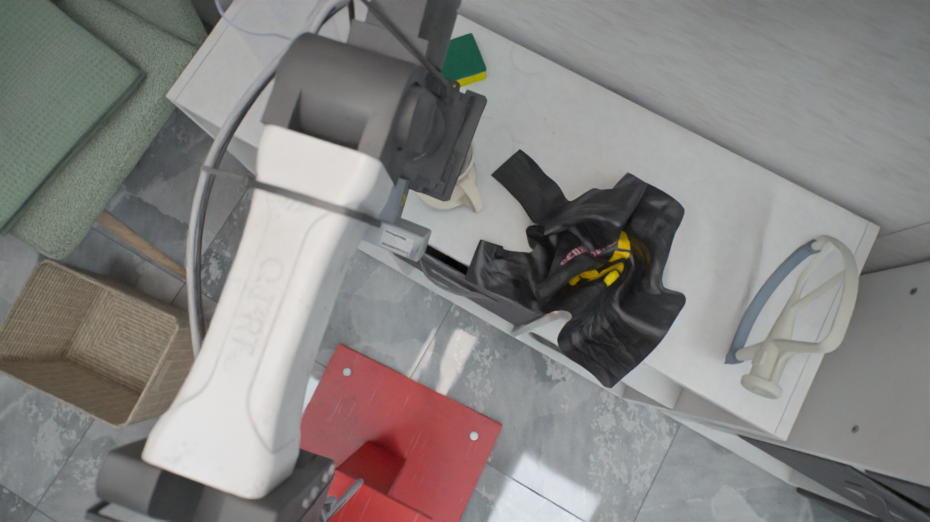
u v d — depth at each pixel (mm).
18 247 1292
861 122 531
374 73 269
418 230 459
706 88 603
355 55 274
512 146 677
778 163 656
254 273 259
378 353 1235
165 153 1331
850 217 655
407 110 277
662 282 626
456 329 1243
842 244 514
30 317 1108
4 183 804
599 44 630
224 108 691
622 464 1184
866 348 685
